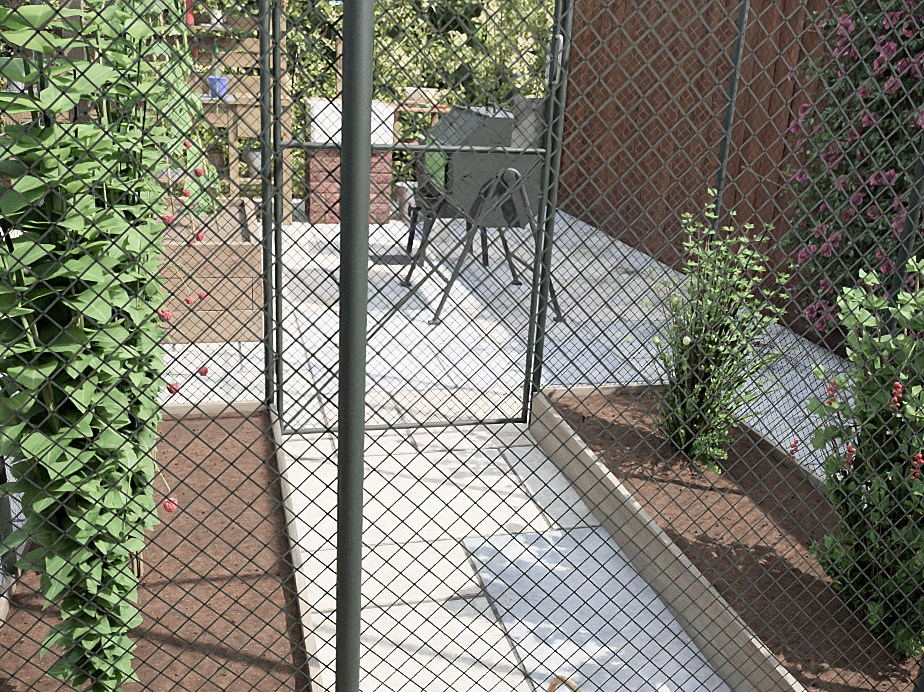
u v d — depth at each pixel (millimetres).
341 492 1070
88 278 1199
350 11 896
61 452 1247
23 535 1362
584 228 7115
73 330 1235
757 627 2012
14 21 1165
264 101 2701
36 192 1153
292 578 2101
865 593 2056
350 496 1068
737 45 3017
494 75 7831
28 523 1391
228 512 2366
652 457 2835
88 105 2408
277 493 2480
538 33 8365
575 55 7462
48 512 1377
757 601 2104
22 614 1918
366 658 2039
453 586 2329
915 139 3599
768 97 4866
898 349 1983
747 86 1040
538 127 2963
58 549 1354
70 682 1728
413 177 8293
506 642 2120
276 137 2747
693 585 2147
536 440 3210
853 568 2051
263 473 2598
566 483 2917
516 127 989
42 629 1874
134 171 1827
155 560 2136
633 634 2176
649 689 1989
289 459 2978
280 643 1872
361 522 1092
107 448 1365
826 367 4174
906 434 1905
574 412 3151
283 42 6631
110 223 1294
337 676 1157
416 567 2404
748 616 2049
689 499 2582
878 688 1833
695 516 2483
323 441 3119
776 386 3894
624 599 2314
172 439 2775
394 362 3924
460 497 2790
